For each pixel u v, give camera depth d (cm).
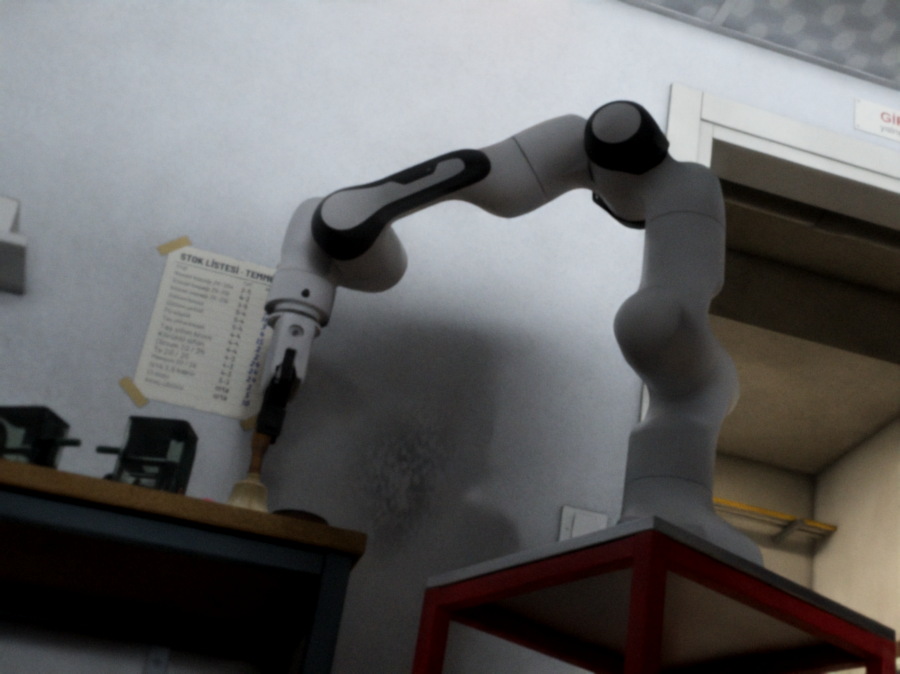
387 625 239.4
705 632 177.4
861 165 315.9
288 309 204.6
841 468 596.6
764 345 468.1
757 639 177.6
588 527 257.2
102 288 247.0
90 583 212.5
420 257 270.4
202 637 223.4
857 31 314.8
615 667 189.0
